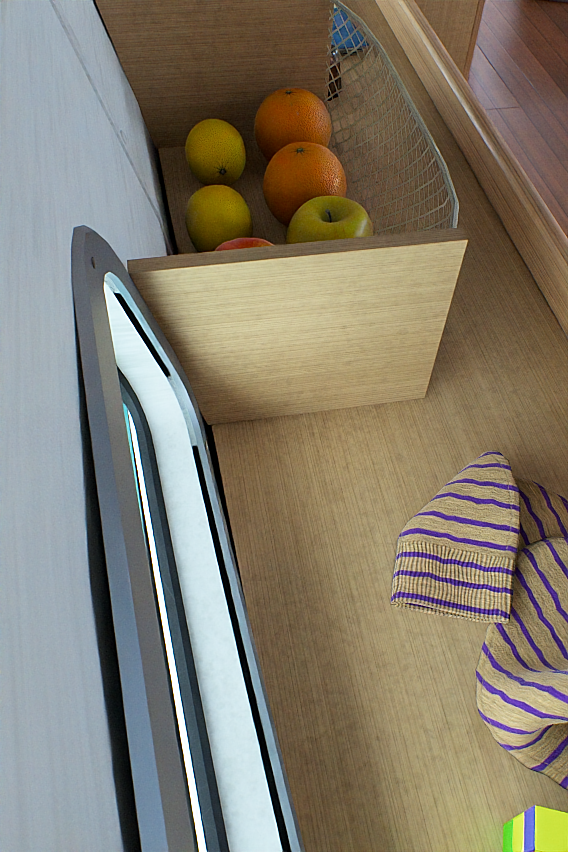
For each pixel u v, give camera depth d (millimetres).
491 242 660
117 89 600
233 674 364
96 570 231
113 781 189
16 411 210
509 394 549
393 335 482
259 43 675
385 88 826
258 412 523
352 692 411
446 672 419
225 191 606
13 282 237
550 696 370
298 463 507
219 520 418
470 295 616
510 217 652
